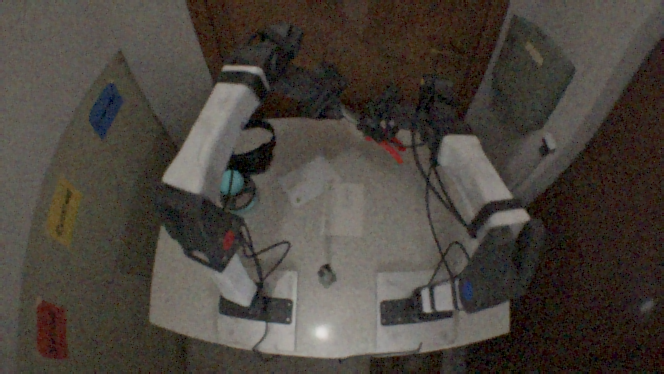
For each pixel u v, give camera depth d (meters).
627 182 0.271
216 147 0.287
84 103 0.528
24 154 0.249
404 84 0.912
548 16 0.398
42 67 0.237
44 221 0.360
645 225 0.187
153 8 0.539
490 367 0.870
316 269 0.687
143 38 0.647
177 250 0.708
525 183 0.743
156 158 1.106
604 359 0.200
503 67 0.669
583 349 0.315
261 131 0.904
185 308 0.627
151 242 1.065
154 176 1.098
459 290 0.307
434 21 0.647
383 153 0.851
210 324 0.610
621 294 0.234
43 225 0.353
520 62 0.559
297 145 0.871
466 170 0.325
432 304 0.442
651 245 0.156
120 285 0.776
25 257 0.240
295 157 0.849
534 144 0.686
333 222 0.744
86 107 0.547
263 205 0.774
